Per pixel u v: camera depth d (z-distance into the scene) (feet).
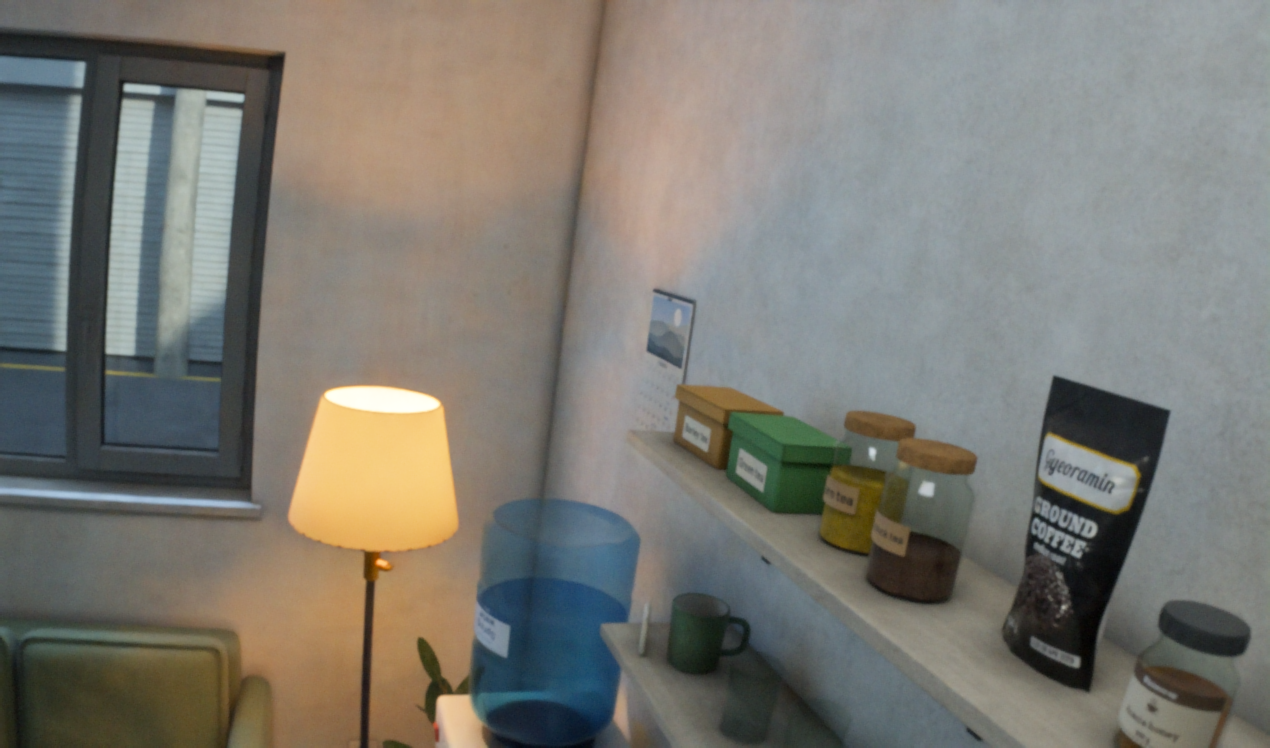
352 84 6.919
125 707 6.396
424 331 7.557
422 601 8.071
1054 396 2.149
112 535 7.022
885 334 3.394
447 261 7.492
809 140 4.022
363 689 5.961
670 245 5.591
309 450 5.450
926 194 3.187
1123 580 2.236
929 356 3.130
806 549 2.753
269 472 7.371
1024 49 2.697
